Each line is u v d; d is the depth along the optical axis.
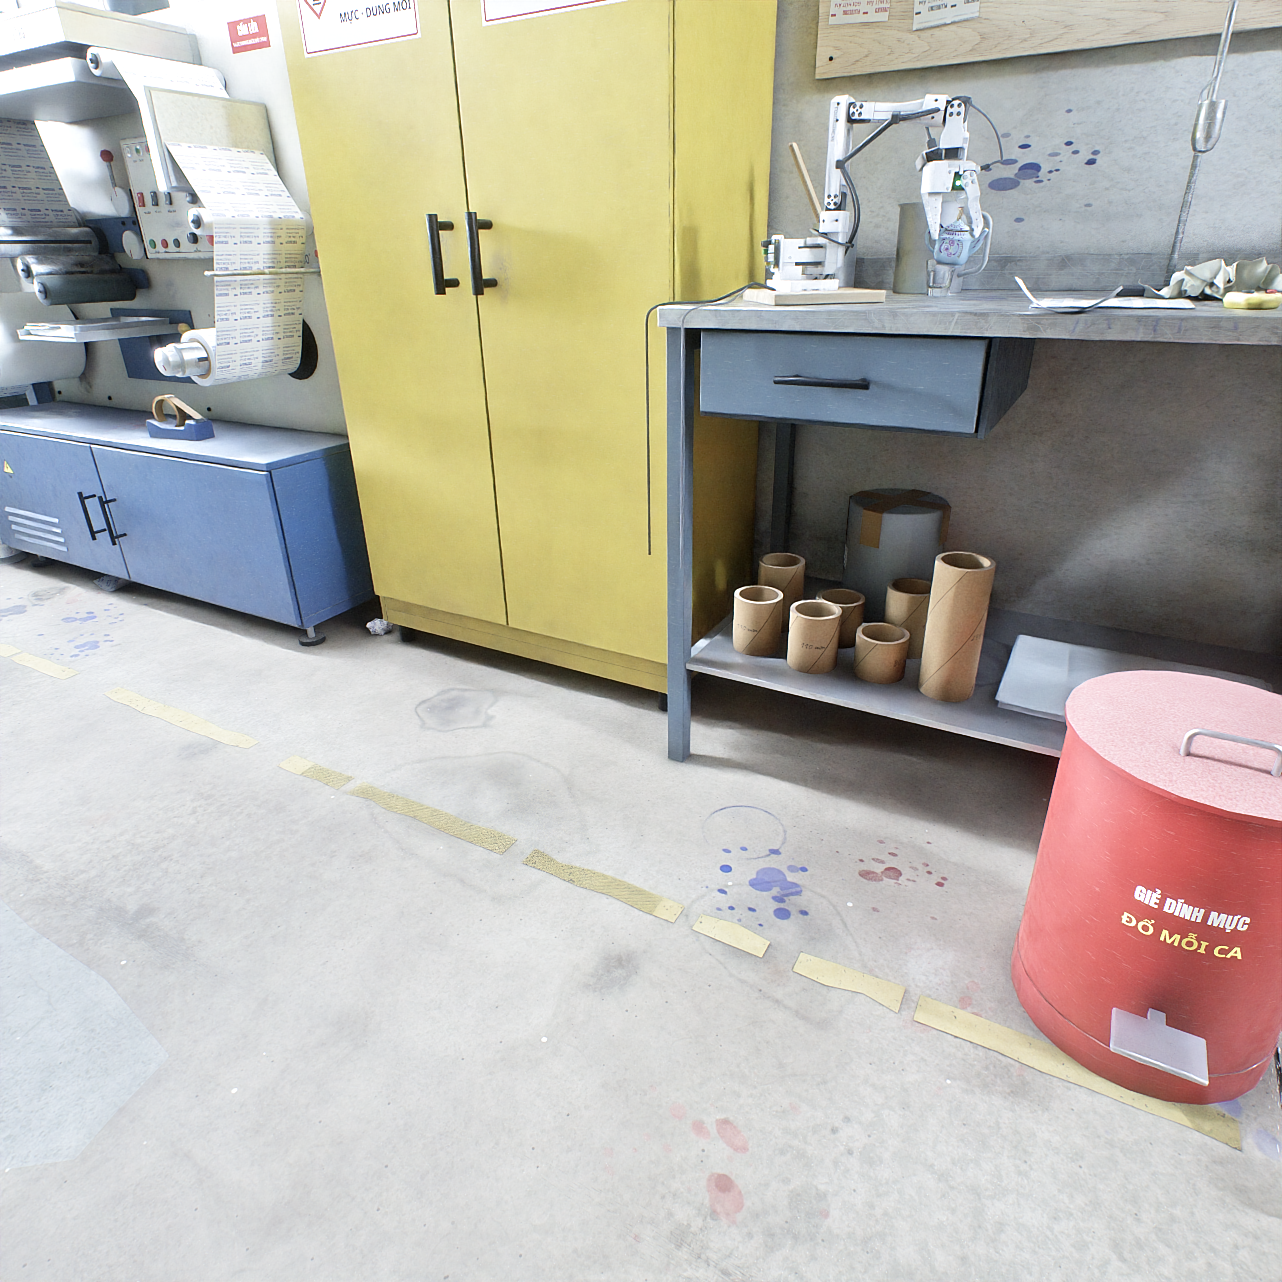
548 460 1.672
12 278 2.555
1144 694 0.986
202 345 1.884
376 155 1.598
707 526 1.739
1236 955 0.876
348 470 2.105
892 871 1.344
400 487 1.911
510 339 1.607
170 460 2.066
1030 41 1.392
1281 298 1.017
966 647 1.359
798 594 1.645
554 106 1.387
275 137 1.899
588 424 1.593
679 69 1.296
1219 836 0.829
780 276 1.292
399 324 1.729
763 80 1.560
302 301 2.002
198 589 2.229
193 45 1.899
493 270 1.567
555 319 1.541
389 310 1.728
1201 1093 0.965
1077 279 1.474
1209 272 1.159
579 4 1.303
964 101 1.126
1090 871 0.948
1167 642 1.597
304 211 1.940
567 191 1.433
